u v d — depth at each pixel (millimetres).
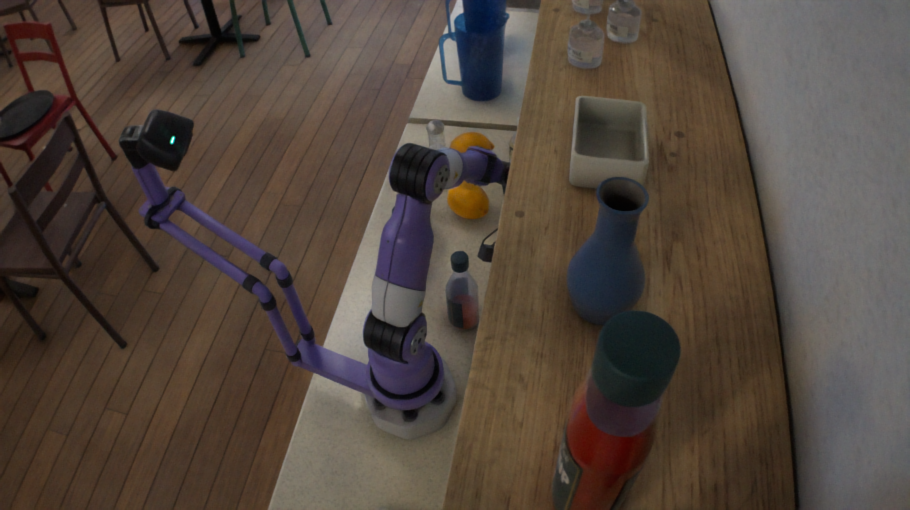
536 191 622
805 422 422
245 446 1928
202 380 2093
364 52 3416
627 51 788
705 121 688
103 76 3526
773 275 542
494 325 522
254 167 2818
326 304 2289
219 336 2214
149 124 779
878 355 327
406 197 767
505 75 1626
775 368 478
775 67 570
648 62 770
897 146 323
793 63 517
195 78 3383
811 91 471
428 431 981
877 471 303
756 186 619
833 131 424
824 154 440
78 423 1980
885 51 338
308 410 1024
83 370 2127
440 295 1169
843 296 387
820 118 451
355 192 2668
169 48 3663
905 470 274
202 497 1811
